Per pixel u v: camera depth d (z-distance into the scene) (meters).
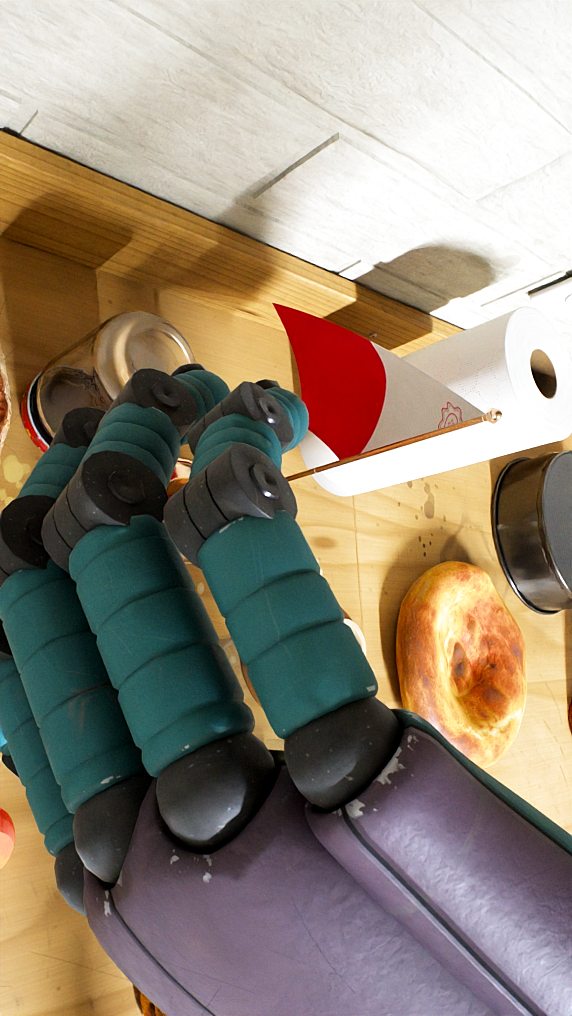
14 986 0.491
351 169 0.549
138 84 0.460
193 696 0.104
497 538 0.951
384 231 0.630
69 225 0.564
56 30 0.418
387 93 0.478
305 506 0.743
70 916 0.522
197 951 0.103
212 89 0.466
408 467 0.692
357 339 0.520
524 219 0.623
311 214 0.601
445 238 0.646
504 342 0.590
